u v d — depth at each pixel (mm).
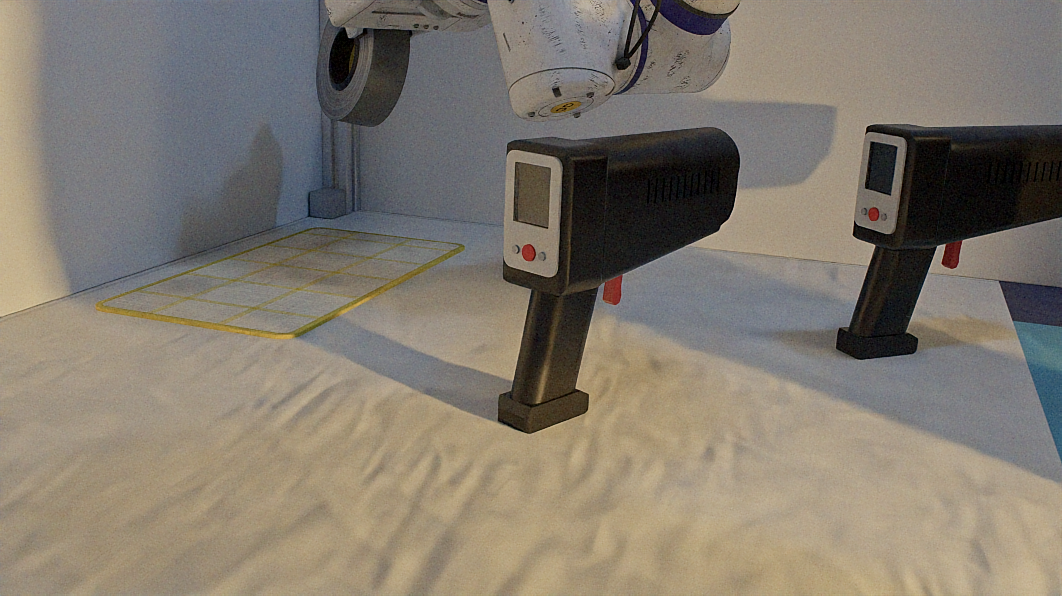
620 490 661
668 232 789
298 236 1303
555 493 653
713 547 595
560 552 583
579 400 774
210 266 1145
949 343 987
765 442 743
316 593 535
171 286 1062
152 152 1120
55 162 994
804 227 1292
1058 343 1001
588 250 720
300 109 1386
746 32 1259
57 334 915
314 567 559
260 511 617
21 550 566
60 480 647
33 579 539
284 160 1365
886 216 898
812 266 1267
